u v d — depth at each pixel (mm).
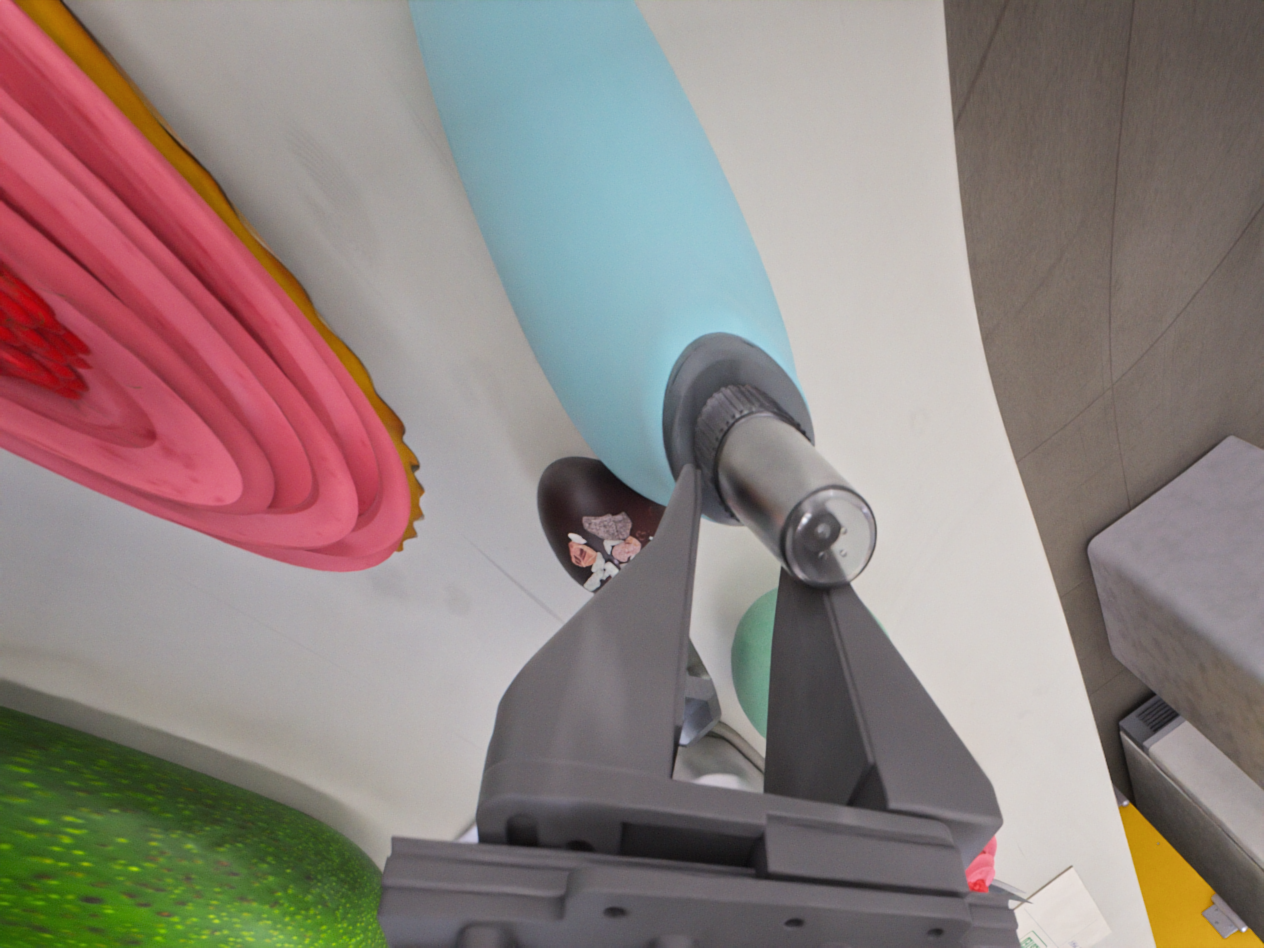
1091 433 1168
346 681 200
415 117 157
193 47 153
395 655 199
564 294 130
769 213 174
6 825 176
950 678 309
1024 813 417
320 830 205
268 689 197
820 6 168
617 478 172
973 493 245
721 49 164
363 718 208
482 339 168
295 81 154
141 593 182
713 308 118
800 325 185
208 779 195
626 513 173
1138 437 1215
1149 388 1157
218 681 194
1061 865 488
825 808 88
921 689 110
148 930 183
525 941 74
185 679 193
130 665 190
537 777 72
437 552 186
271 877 190
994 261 939
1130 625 1411
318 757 212
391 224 160
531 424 177
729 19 164
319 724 206
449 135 139
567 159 125
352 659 197
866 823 90
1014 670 324
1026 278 968
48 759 180
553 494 169
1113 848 505
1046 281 982
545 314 135
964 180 889
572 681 80
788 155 172
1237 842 1578
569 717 77
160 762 192
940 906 88
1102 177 961
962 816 99
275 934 192
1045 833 446
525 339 169
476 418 173
